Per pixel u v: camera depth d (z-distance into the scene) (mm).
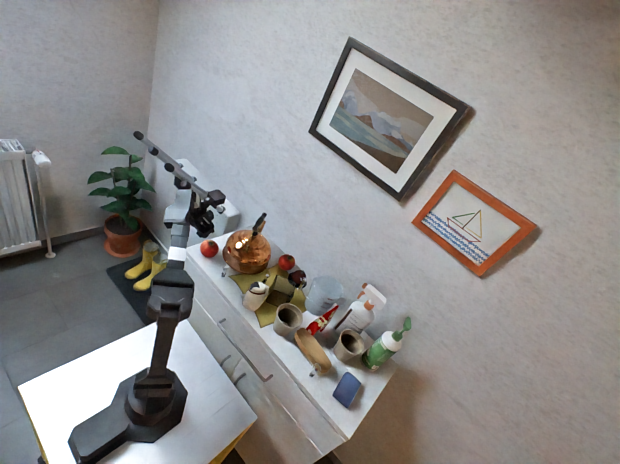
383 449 1382
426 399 1166
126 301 1829
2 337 1476
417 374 1159
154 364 798
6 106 1327
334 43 998
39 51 1285
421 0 822
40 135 1481
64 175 1681
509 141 790
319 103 1093
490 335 955
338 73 997
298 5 1038
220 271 1168
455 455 1157
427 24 828
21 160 1385
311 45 1049
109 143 1738
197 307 1252
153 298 707
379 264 1127
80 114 1539
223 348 1215
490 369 985
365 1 907
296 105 1154
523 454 999
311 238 1293
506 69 755
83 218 1939
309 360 1034
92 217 1980
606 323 776
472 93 809
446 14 797
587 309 791
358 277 1201
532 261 832
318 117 1090
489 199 835
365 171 1039
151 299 703
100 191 1775
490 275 906
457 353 1038
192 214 899
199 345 1132
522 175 793
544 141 749
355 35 951
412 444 1270
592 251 753
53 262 1830
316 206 1230
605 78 663
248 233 1199
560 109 717
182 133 1643
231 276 1167
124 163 1886
